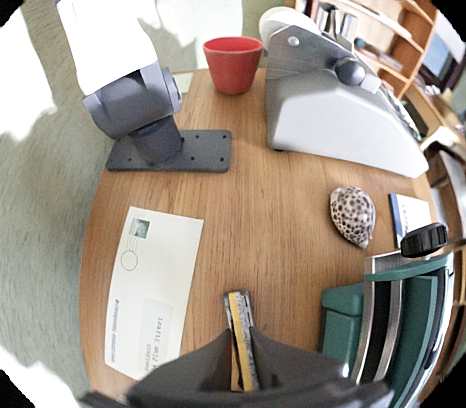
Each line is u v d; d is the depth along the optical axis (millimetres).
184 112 283
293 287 172
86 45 57
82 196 223
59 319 127
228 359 67
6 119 60
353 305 97
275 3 548
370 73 119
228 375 59
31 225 119
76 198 209
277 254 188
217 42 250
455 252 672
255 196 216
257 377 55
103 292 170
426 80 535
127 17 57
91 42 58
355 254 180
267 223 202
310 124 175
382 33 446
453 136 358
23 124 90
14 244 86
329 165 232
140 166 228
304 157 238
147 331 153
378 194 211
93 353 129
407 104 899
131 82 107
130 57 84
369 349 65
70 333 137
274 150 243
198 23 712
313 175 226
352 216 161
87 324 148
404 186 214
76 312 168
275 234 197
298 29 107
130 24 63
